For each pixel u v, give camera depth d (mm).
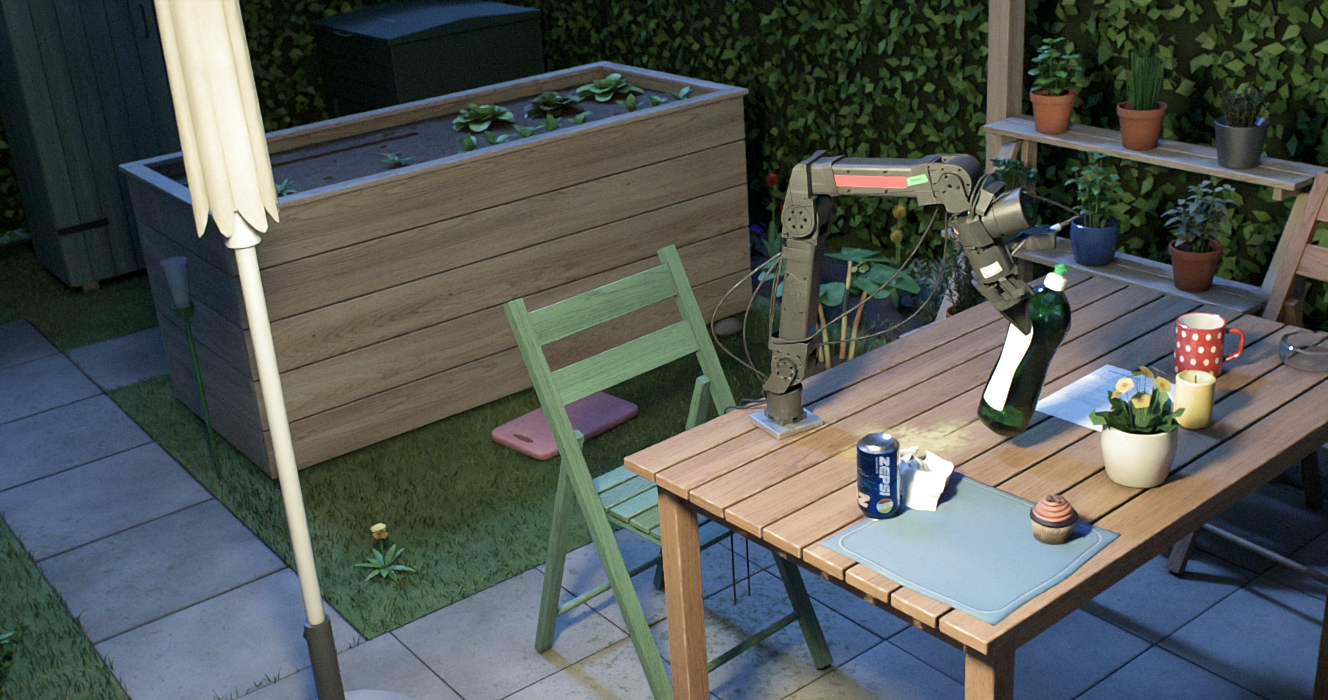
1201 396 2221
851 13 5021
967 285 3643
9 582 3535
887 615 3123
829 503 2108
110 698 3041
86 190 5504
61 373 4824
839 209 5284
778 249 5279
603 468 3882
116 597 3431
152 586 3467
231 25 2164
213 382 4129
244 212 2243
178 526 3743
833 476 2186
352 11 6422
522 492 3786
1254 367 2445
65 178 5443
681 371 4465
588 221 4364
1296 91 3738
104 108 5462
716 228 4697
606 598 3269
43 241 5736
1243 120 3251
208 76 2162
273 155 4458
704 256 4698
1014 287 2035
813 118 5298
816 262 2220
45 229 5641
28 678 3130
